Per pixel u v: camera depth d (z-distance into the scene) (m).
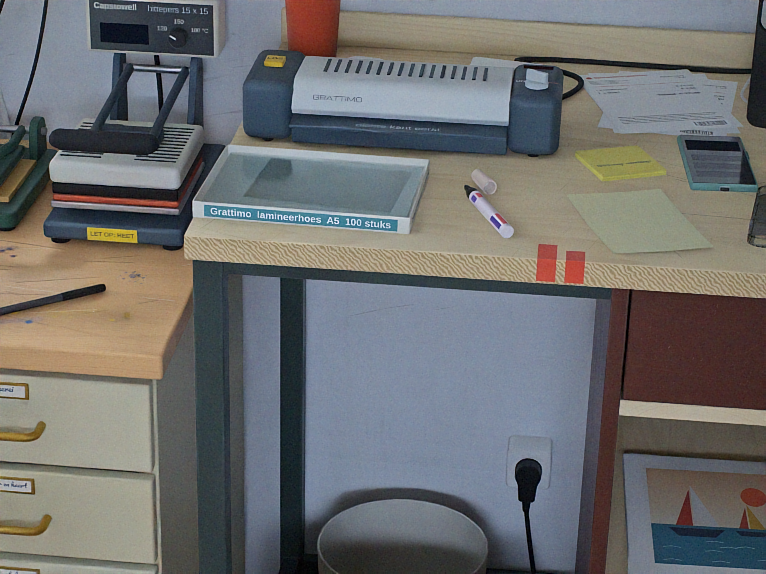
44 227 2.291
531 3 2.469
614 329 1.954
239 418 2.692
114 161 2.276
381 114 2.144
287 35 2.425
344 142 2.161
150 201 2.282
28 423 2.119
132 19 2.418
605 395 1.987
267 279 2.677
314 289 2.676
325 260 1.935
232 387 2.614
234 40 2.534
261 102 2.152
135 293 2.185
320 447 2.783
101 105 2.594
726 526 2.226
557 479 2.762
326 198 2.010
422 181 2.037
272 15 2.514
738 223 2.000
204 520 2.105
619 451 2.406
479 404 2.724
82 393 2.096
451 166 2.125
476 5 2.478
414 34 2.478
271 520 2.845
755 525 2.229
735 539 2.201
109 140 2.199
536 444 2.715
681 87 2.370
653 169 2.114
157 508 2.172
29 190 2.383
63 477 2.144
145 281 2.214
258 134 2.170
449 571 2.703
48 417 2.113
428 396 2.728
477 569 2.536
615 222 1.993
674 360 1.961
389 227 1.954
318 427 2.769
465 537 2.661
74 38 2.557
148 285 2.205
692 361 1.960
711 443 2.430
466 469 2.771
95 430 2.114
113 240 2.287
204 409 2.046
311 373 2.733
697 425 2.471
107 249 2.292
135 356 2.052
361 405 2.746
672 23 2.459
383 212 1.980
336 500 2.818
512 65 2.352
